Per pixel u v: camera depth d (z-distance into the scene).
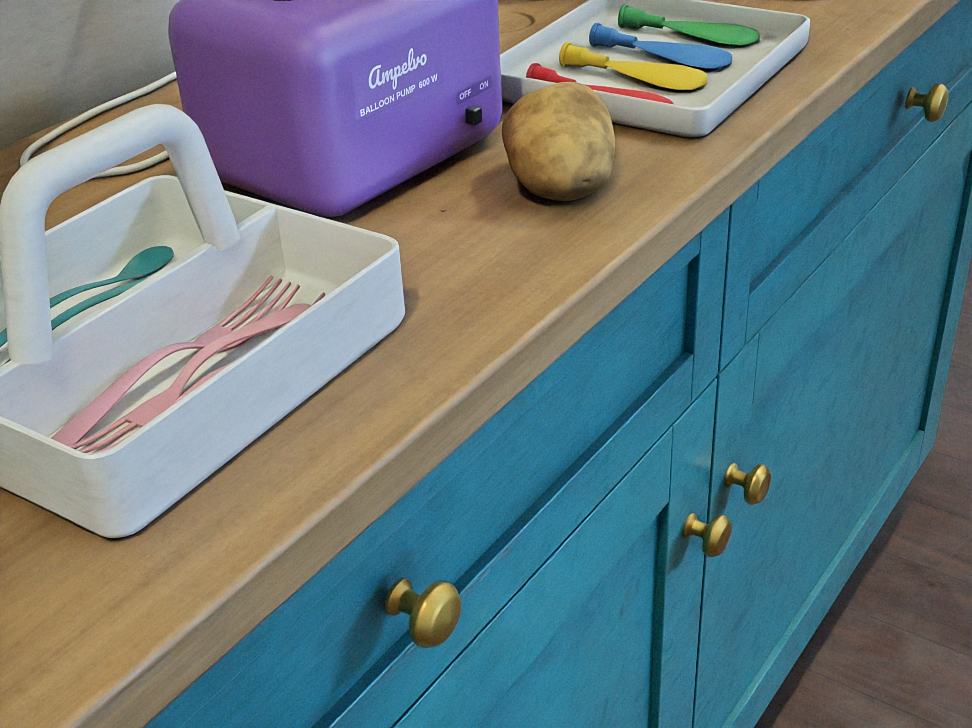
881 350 1.351
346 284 0.569
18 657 0.446
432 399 0.568
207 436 0.515
